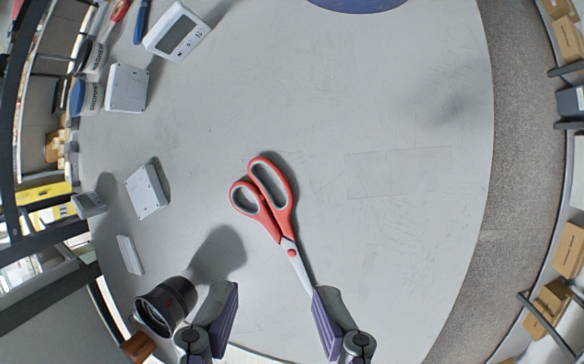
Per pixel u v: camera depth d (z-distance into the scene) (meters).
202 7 0.207
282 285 0.251
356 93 0.198
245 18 0.202
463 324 0.995
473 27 0.154
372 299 0.233
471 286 0.949
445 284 0.214
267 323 0.269
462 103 0.178
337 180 0.217
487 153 0.181
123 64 0.184
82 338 0.244
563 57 0.408
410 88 0.187
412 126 0.194
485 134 0.178
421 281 0.219
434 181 0.199
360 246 0.225
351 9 0.172
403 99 0.191
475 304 0.959
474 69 0.167
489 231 0.884
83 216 0.243
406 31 0.175
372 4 0.159
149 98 0.243
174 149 0.247
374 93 0.195
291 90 0.209
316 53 0.198
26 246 0.158
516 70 0.689
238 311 0.275
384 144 0.202
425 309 0.224
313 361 0.271
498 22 0.643
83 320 0.278
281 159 0.224
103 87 0.262
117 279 0.342
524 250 0.842
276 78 0.209
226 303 0.070
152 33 0.157
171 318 0.182
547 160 0.725
